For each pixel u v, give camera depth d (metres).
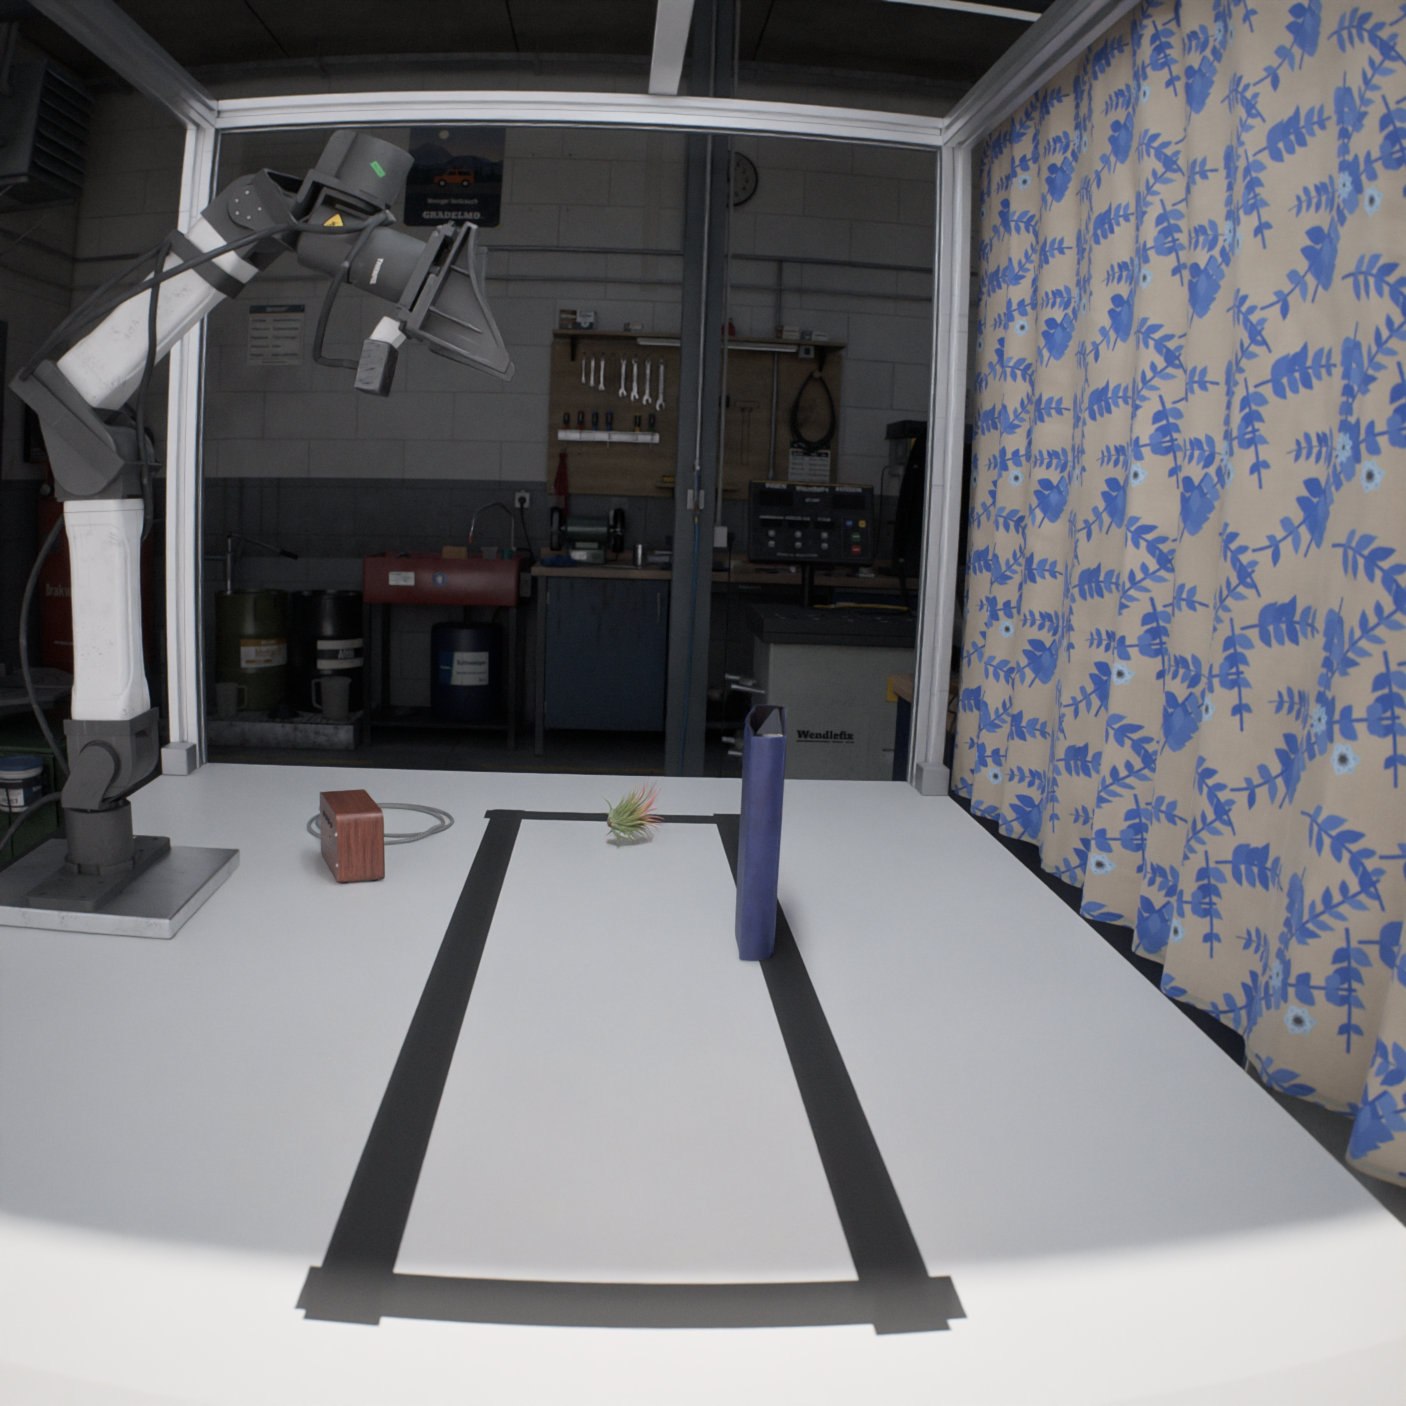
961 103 1.351
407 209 5.824
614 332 5.799
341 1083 0.725
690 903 1.102
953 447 1.509
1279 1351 0.464
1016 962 0.974
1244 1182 0.621
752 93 5.812
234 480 6.010
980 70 5.514
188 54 5.293
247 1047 0.762
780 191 5.910
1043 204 1.248
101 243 5.746
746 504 6.175
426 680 6.240
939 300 1.477
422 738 5.971
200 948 0.925
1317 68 0.684
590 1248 0.569
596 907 1.081
